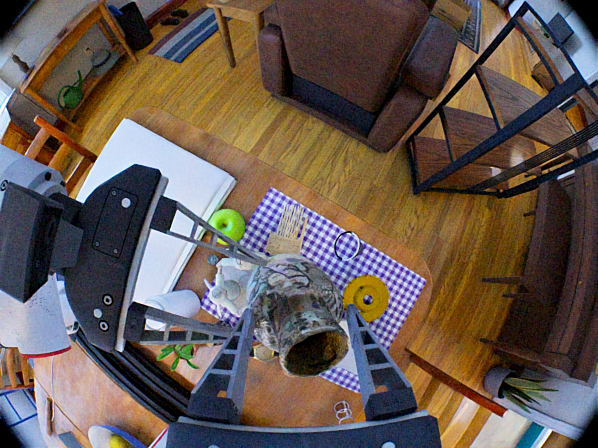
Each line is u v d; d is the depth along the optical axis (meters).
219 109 1.415
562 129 0.644
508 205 1.404
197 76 1.454
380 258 0.555
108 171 0.538
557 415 0.474
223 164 0.575
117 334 0.127
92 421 0.438
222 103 1.422
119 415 0.459
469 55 1.632
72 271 0.109
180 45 1.499
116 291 0.122
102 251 0.120
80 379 0.465
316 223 0.562
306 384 0.507
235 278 0.524
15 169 0.078
